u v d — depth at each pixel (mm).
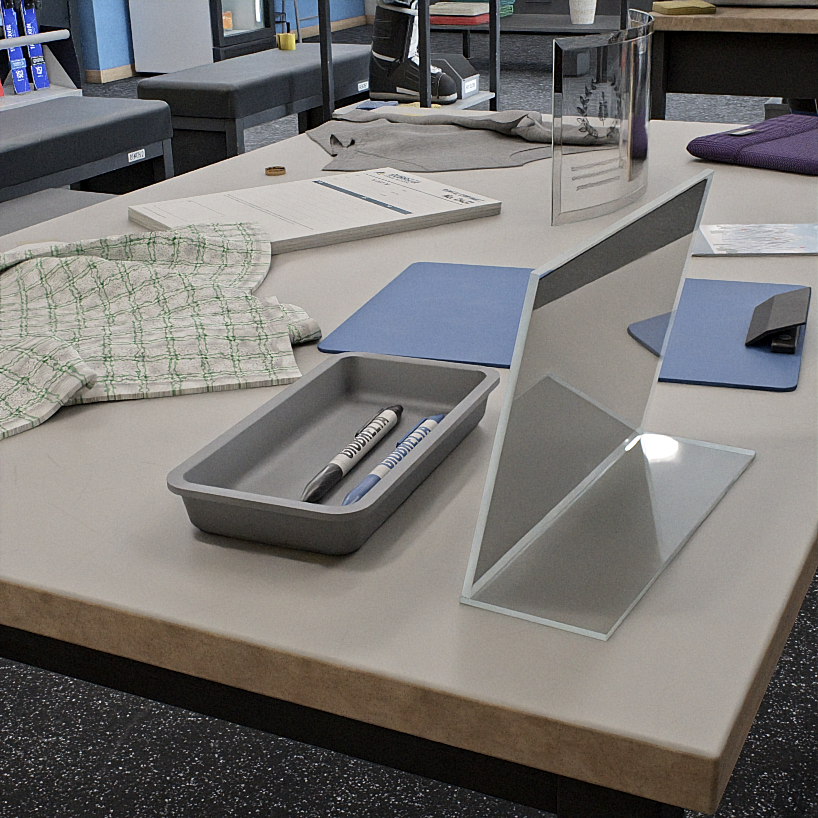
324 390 793
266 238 1145
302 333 921
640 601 592
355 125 1669
